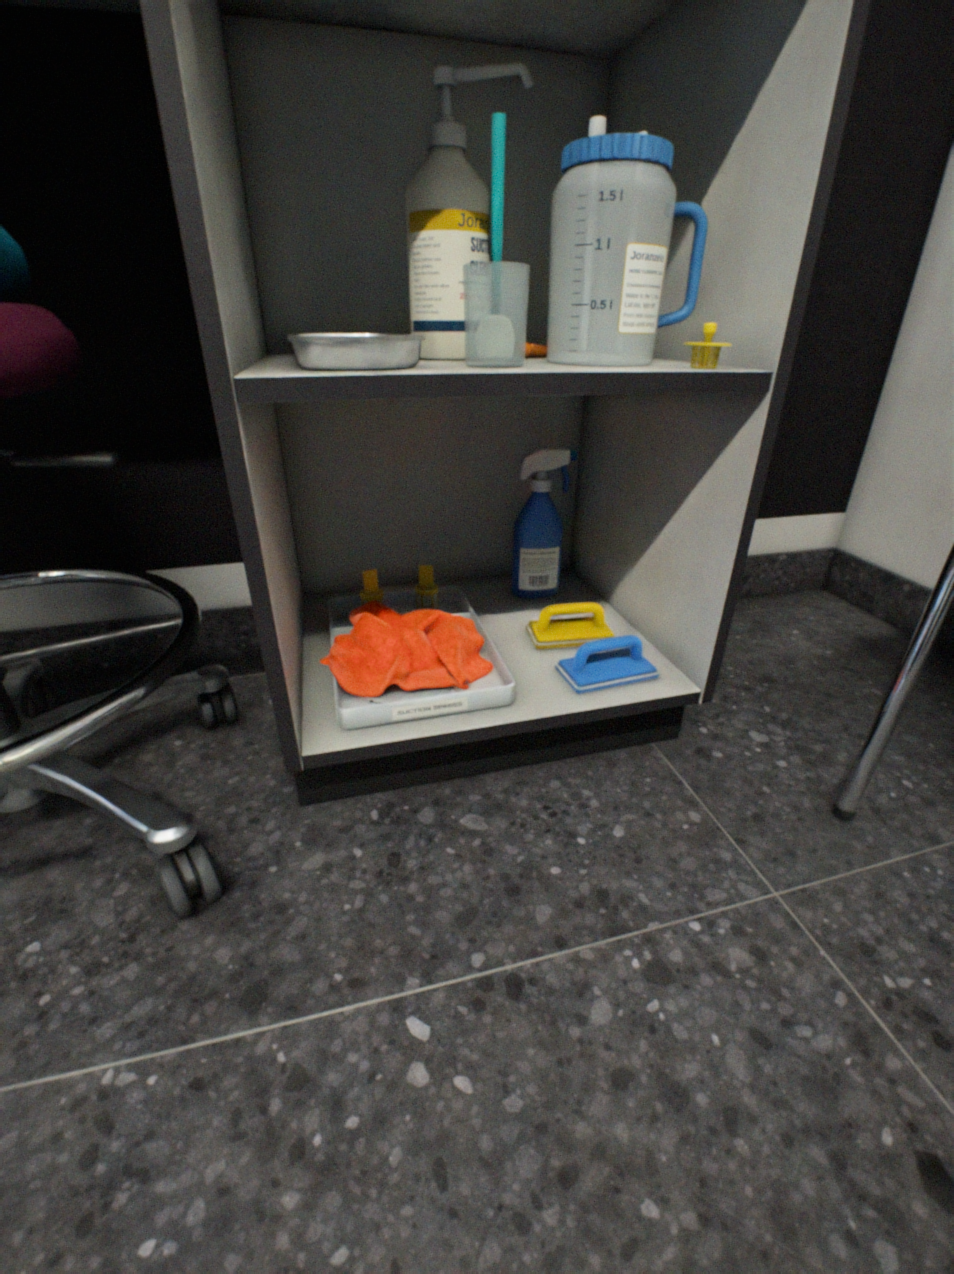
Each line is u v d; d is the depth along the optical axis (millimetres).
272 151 705
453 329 631
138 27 634
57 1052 461
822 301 1005
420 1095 441
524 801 723
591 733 783
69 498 844
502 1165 402
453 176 568
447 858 645
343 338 471
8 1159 397
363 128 717
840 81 446
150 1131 416
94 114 659
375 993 511
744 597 1268
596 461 943
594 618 849
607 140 487
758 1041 475
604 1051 469
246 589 980
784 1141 413
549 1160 405
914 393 1062
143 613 952
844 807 687
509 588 1015
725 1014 495
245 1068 455
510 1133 419
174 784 744
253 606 525
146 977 520
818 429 1128
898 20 825
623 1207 381
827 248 963
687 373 531
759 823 691
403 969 531
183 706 897
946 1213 373
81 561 889
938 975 522
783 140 504
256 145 698
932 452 1044
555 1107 434
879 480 1157
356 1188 390
